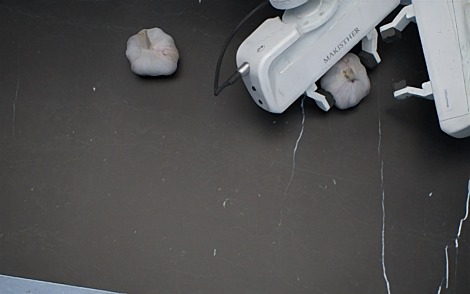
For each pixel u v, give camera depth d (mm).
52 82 1149
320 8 1047
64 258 1100
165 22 1166
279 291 1091
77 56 1157
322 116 1139
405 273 1096
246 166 1125
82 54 1157
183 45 1160
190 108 1141
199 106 1142
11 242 1104
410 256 1100
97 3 1172
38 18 1168
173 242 1104
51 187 1119
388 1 1090
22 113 1140
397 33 1091
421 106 1142
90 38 1162
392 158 1127
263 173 1123
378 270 1096
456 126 1018
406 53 1157
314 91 1146
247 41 1054
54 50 1158
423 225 1108
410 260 1099
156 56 1110
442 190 1118
